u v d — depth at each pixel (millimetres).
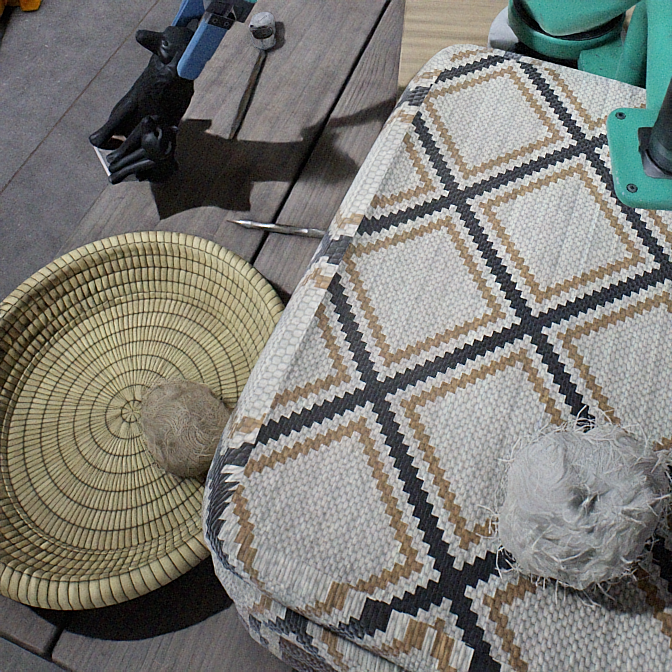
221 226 763
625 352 436
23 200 1644
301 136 838
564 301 456
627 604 354
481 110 556
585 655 341
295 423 411
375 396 423
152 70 692
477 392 421
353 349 441
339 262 471
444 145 537
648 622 349
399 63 909
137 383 652
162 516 584
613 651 342
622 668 338
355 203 503
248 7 647
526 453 370
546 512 341
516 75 575
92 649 536
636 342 440
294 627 377
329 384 426
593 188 508
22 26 2011
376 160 526
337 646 370
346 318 453
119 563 546
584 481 350
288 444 404
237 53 924
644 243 484
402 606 353
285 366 429
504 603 354
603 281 465
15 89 1862
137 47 1950
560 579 344
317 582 361
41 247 1567
